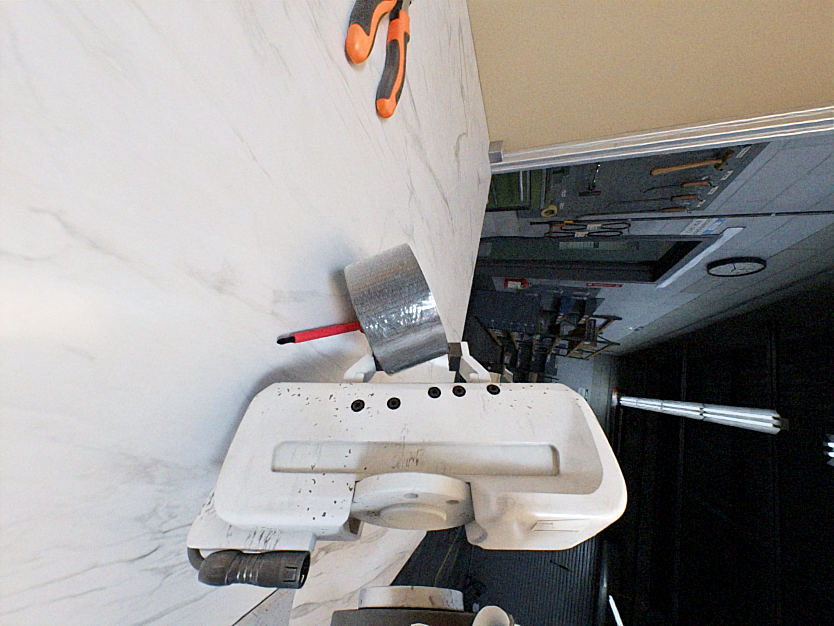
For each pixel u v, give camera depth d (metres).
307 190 0.212
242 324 0.179
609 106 0.572
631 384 7.039
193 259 0.150
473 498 0.113
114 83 0.116
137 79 0.122
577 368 7.621
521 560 7.036
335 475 0.122
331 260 0.245
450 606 0.091
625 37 0.460
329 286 0.247
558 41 0.484
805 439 3.213
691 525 4.997
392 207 0.326
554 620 6.495
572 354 6.048
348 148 0.247
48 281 0.107
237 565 0.108
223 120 0.155
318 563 0.281
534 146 0.704
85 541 0.125
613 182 1.611
